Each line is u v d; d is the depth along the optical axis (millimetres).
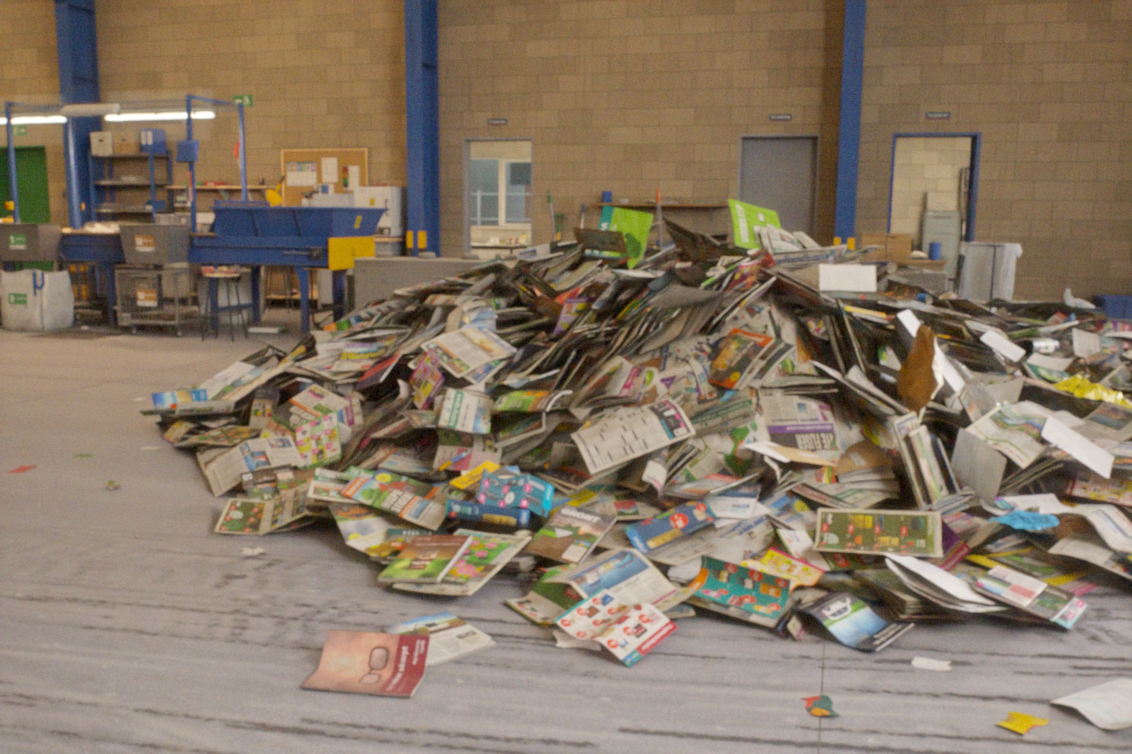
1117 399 4493
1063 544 3321
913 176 14643
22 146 13537
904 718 2322
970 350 4700
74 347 8605
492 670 2555
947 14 10218
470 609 2952
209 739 2197
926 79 10372
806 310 4833
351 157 12222
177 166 12933
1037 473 3999
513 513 3380
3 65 13417
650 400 3835
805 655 2658
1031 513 3148
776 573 3081
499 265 5645
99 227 10454
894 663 2612
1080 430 4405
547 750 2172
